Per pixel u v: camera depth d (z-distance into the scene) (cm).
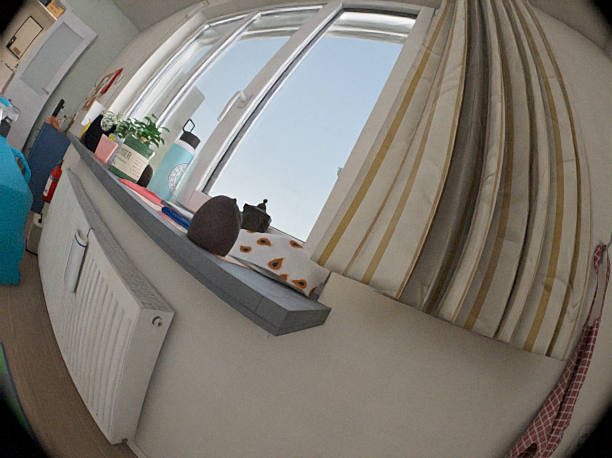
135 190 48.9
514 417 21.8
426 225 25.9
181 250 29.9
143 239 61.4
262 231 56.1
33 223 84.8
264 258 41.6
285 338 41.8
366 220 35.9
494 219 31.2
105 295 43.4
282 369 39.8
